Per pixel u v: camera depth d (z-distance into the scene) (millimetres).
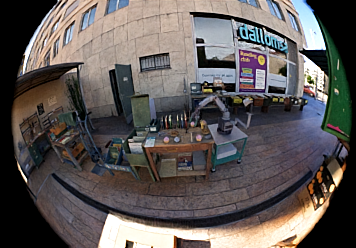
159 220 926
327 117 289
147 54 3415
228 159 1489
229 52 6491
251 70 3767
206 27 3196
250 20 2559
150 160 1236
